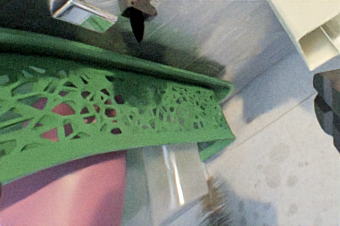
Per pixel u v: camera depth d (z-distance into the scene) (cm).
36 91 16.9
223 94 38.6
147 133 21.3
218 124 31.3
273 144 40.3
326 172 35.2
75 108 18.0
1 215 18.4
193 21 24.9
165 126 23.6
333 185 34.3
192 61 30.4
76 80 19.6
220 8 25.3
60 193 18.3
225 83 35.0
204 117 29.9
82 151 16.2
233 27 29.0
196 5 23.4
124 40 22.5
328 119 6.5
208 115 31.3
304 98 40.8
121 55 21.2
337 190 33.9
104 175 19.5
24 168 14.5
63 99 17.6
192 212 42.6
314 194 35.0
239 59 35.9
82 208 18.1
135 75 25.2
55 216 17.8
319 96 7.0
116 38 21.9
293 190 36.4
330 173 35.0
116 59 21.0
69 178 18.7
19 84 16.7
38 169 14.8
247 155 41.7
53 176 18.7
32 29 17.8
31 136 15.4
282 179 37.6
